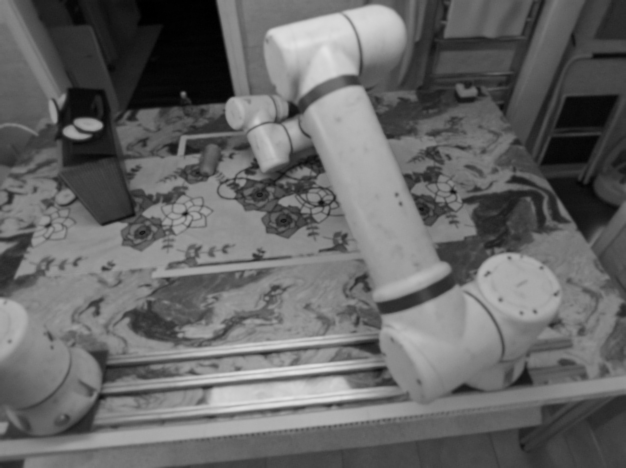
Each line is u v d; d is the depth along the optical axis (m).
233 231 1.286
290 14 1.809
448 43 1.952
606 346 1.021
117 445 0.897
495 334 0.741
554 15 1.759
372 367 0.984
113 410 0.941
